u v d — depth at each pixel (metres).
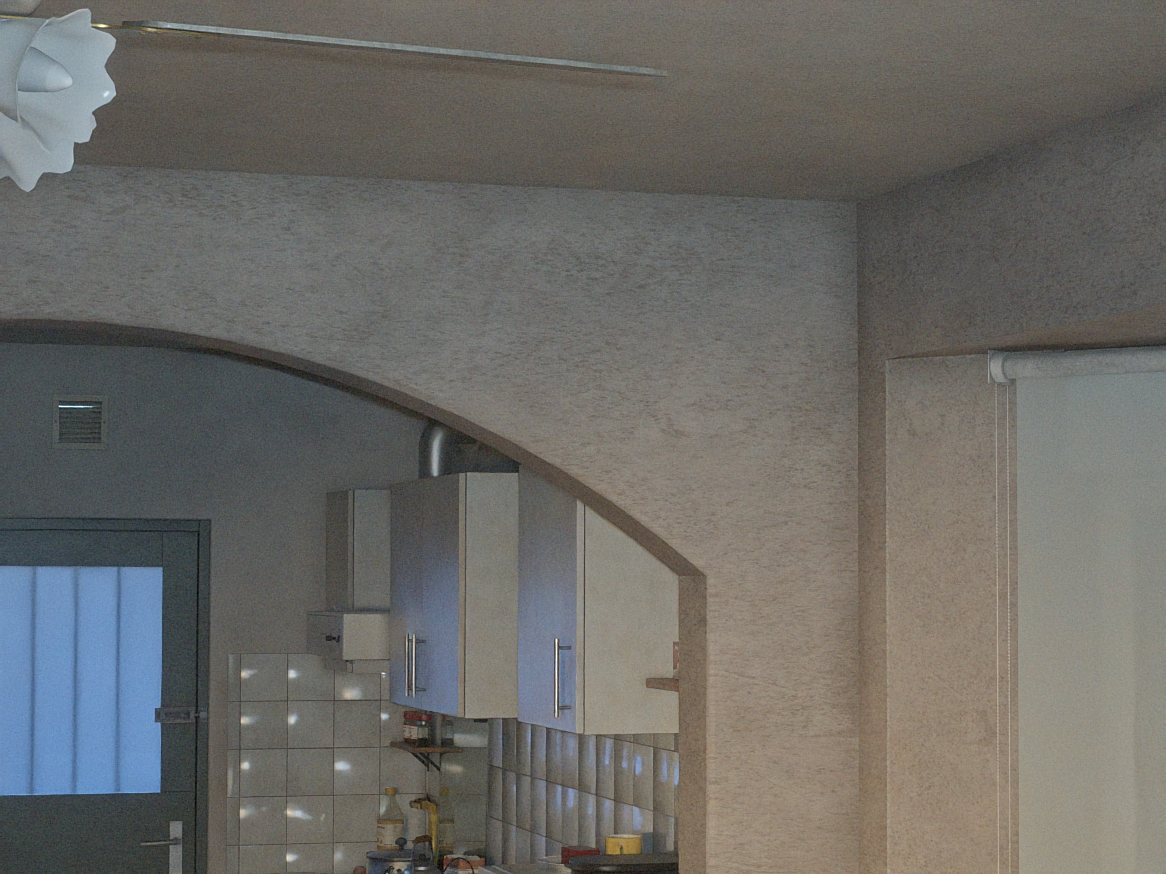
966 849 4.476
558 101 3.758
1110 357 4.261
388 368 4.486
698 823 4.668
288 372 7.975
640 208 4.643
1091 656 4.301
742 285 4.694
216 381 7.906
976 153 4.206
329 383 8.012
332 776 7.943
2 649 7.688
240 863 7.842
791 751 4.671
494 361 4.544
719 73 3.544
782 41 3.329
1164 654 4.218
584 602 5.381
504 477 6.370
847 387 4.745
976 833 4.465
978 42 3.328
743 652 4.654
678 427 4.641
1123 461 4.282
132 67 3.509
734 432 4.673
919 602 4.560
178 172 4.395
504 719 7.121
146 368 7.844
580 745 6.412
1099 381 4.317
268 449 7.943
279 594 7.927
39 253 4.316
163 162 4.323
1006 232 4.165
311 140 4.101
